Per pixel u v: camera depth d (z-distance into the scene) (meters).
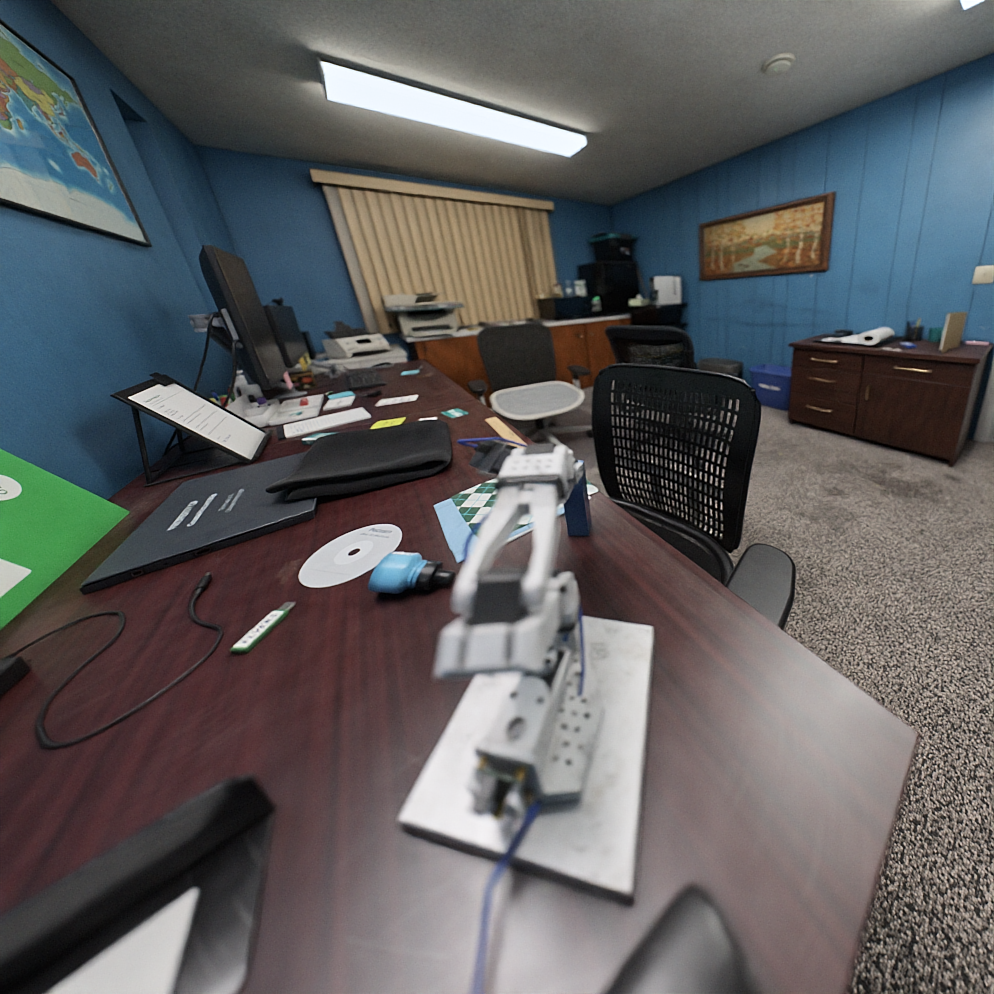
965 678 0.764
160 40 1.194
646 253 3.497
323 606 0.399
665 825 0.222
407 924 0.191
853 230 2.062
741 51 1.407
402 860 0.213
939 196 1.740
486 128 1.799
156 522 0.552
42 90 0.858
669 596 0.388
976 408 1.828
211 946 0.186
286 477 0.679
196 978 0.177
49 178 0.791
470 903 0.197
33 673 0.340
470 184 2.831
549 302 3.080
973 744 0.656
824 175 2.109
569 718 0.263
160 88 1.444
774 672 0.306
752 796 0.232
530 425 2.423
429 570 0.410
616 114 1.849
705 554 0.770
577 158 2.413
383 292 2.543
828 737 0.260
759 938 0.182
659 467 0.893
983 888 0.501
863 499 1.407
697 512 0.857
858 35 1.351
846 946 0.178
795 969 0.173
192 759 0.267
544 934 0.186
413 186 2.493
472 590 0.193
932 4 1.217
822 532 1.233
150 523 0.550
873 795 0.230
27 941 0.177
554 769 0.235
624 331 1.582
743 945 0.180
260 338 1.041
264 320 1.148
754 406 0.701
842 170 2.031
